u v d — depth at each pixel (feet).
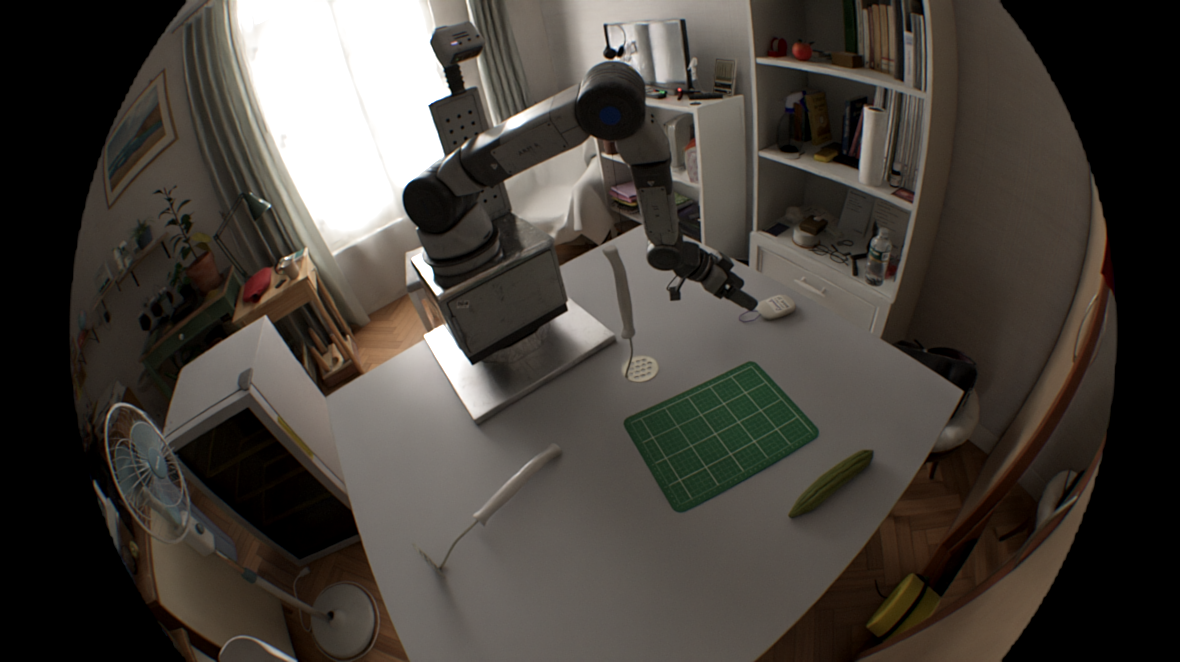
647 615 1.790
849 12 2.939
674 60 5.143
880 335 4.035
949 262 3.927
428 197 2.367
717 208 5.964
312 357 7.824
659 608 1.806
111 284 4.558
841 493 2.033
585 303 3.641
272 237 7.022
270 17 4.998
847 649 3.140
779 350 2.883
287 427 3.793
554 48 8.341
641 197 2.364
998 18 1.651
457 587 2.016
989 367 3.874
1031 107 2.030
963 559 2.669
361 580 4.580
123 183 4.210
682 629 1.707
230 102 5.245
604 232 7.815
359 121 6.946
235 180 5.768
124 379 5.690
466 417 2.920
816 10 3.597
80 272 3.658
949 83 2.587
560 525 2.230
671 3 5.294
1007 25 1.573
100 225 4.004
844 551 1.795
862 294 4.027
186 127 4.934
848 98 3.679
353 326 8.943
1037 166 2.342
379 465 2.705
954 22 2.279
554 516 2.276
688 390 2.767
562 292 3.087
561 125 1.994
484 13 7.101
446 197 2.350
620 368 3.028
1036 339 3.103
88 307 4.268
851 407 2.418
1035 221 2.656
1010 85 2.154
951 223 3.692
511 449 2.664
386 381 3.337
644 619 1.777
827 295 4.495
